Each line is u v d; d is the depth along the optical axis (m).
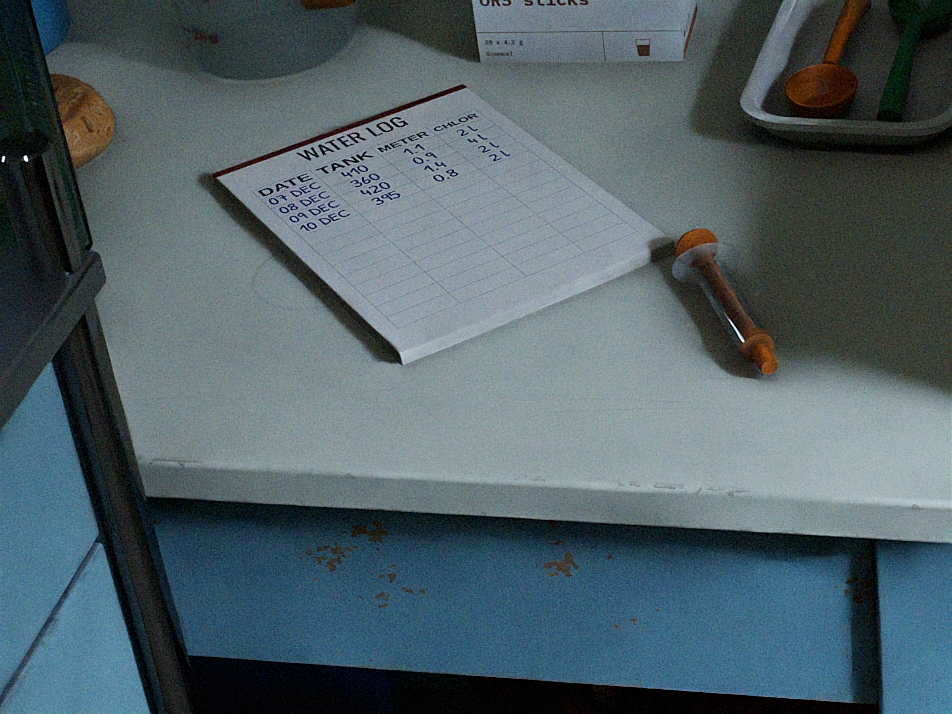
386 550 1.030
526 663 1.053
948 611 0.981
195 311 1.087
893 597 0.982
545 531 1.005
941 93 1.203
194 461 0.988
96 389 0.922
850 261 1.079
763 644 1.019
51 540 0.915
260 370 1.041
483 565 1.024
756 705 1.563
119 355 1.061
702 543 0.993
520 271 1.081
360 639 1.064
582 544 1.006
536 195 1.139
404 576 1.037
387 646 1.064
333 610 1.057
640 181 1.156
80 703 0.946
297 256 1.109
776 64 1.220
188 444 0.998
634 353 1.029
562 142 1.196
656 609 1.019
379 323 1.053
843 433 0.967
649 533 0.995
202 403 1.023
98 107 1.219
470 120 1.209
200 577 1.061
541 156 1.171
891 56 1.243
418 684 1.730
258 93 1.270
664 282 1.076
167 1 1.380
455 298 1.066
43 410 0.904
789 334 1.032
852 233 1.099
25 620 0.896
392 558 1.032
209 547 1.049
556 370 1.023
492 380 1.020
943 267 1.068
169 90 1.281
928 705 1.014
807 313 1.045
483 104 1.223
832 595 0.996
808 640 1.013
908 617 0.987
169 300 1.097
